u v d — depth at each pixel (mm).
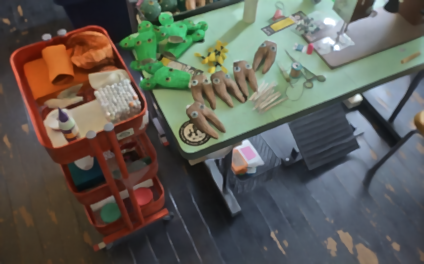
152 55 1223
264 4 1434
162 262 1645
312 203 1804
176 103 1172
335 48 1300
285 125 2047
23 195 1806
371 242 1706
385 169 1909
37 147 1950
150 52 1223
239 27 1363
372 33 1343
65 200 1795
